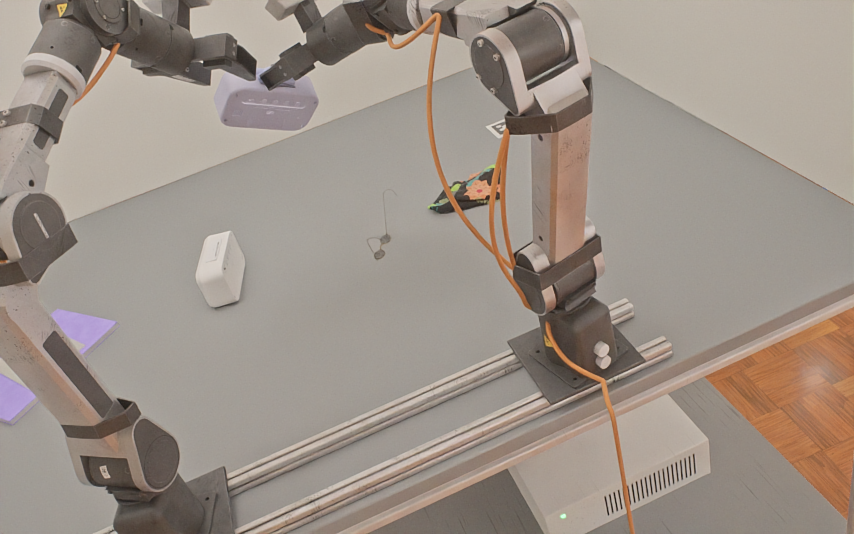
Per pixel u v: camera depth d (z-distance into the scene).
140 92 1.641
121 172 1.710
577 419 0.938
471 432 0.913
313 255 1.355
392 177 1.512
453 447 0.908
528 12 0.719
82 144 1.654
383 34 0.916
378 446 0.959
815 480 1.768
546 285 0.857
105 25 0.784
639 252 1.136
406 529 1.663
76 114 1.621
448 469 0.906
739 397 2.007
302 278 1.305
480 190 1.365
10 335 0.684
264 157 1.739
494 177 0.755
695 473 1.571
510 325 1.078
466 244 1.264
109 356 1.263
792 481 1.527
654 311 1.028
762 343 0.999
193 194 1.677
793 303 0.977
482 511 1.652
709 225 1.145
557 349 0.911
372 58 1.770
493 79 0.717
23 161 0.690
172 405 1.122
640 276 1.092
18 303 0.681
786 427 1.899
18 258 0.663
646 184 1.273
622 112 1.490
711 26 1.257
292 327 1.201
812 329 2.129
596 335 0.901
